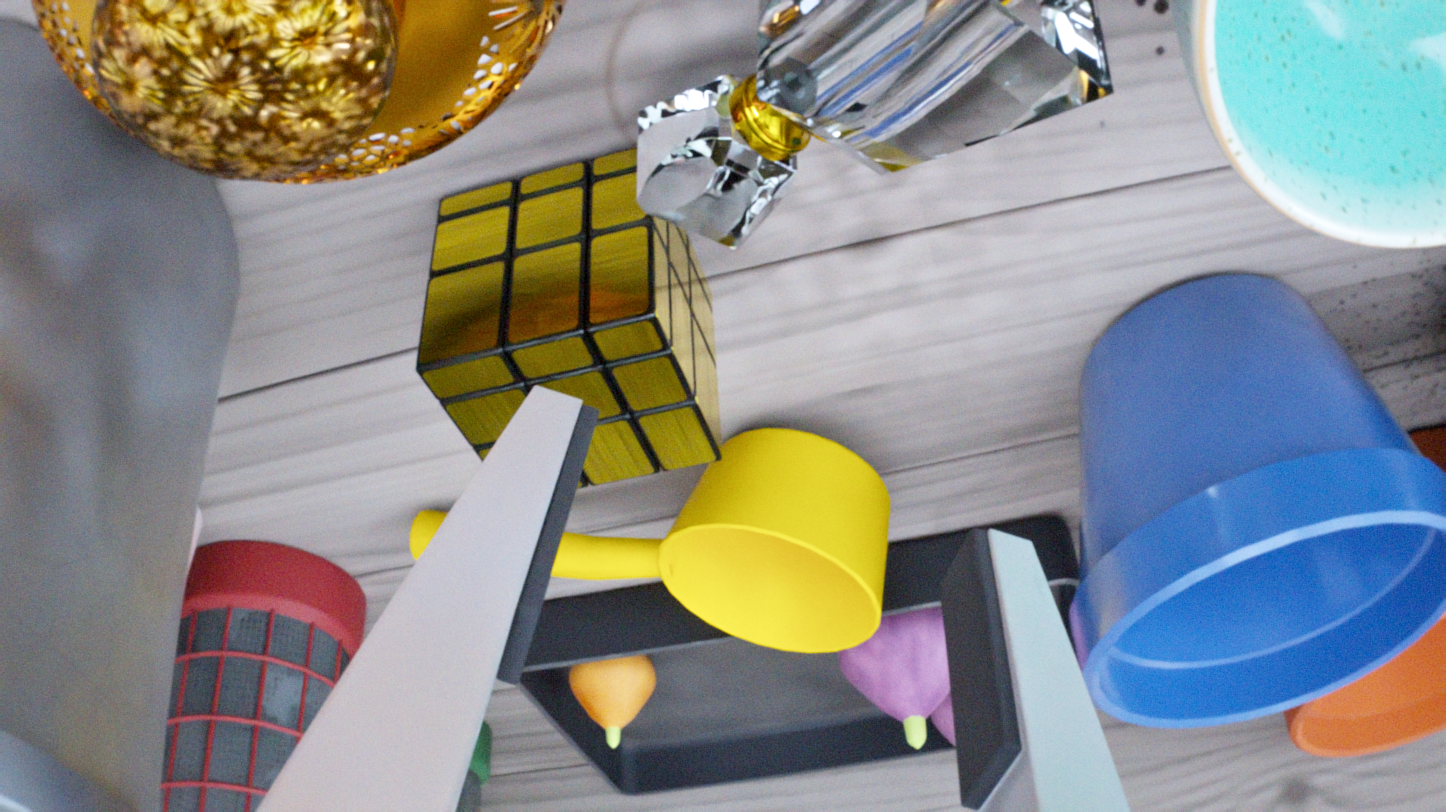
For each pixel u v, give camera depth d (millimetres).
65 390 216
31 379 209
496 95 230
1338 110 233
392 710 82
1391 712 461
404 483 407
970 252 332
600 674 472
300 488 406
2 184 219
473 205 297
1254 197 317
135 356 241
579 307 266
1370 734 456
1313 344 313
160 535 243
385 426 381
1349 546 351
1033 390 383
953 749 544
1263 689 358
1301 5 232
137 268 248
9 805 157
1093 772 99
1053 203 320
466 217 295
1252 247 333
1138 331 340
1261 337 314
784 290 341
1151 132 297
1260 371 304
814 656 514
